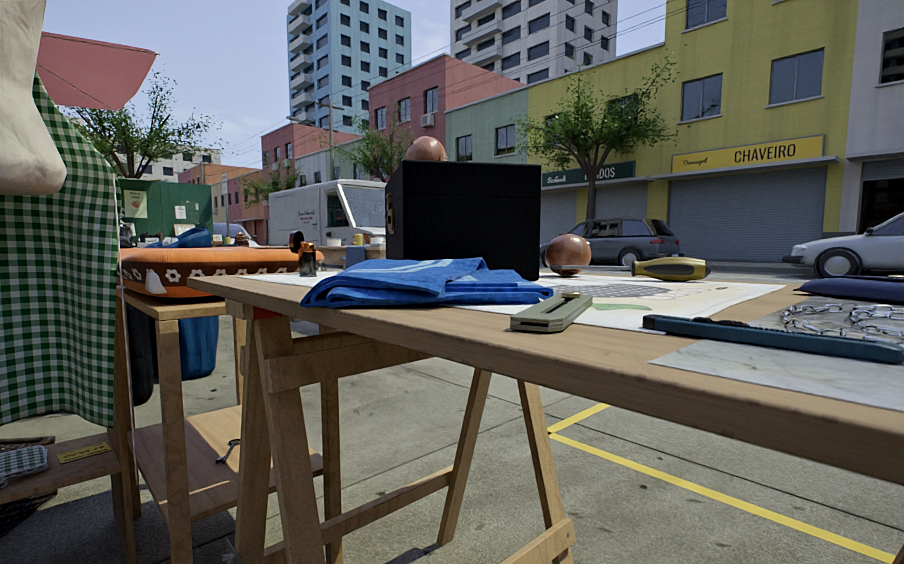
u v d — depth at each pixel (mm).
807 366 214
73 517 1301
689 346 256
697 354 237
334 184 8095
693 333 280
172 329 802
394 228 738
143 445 1174
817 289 490
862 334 287
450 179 637
